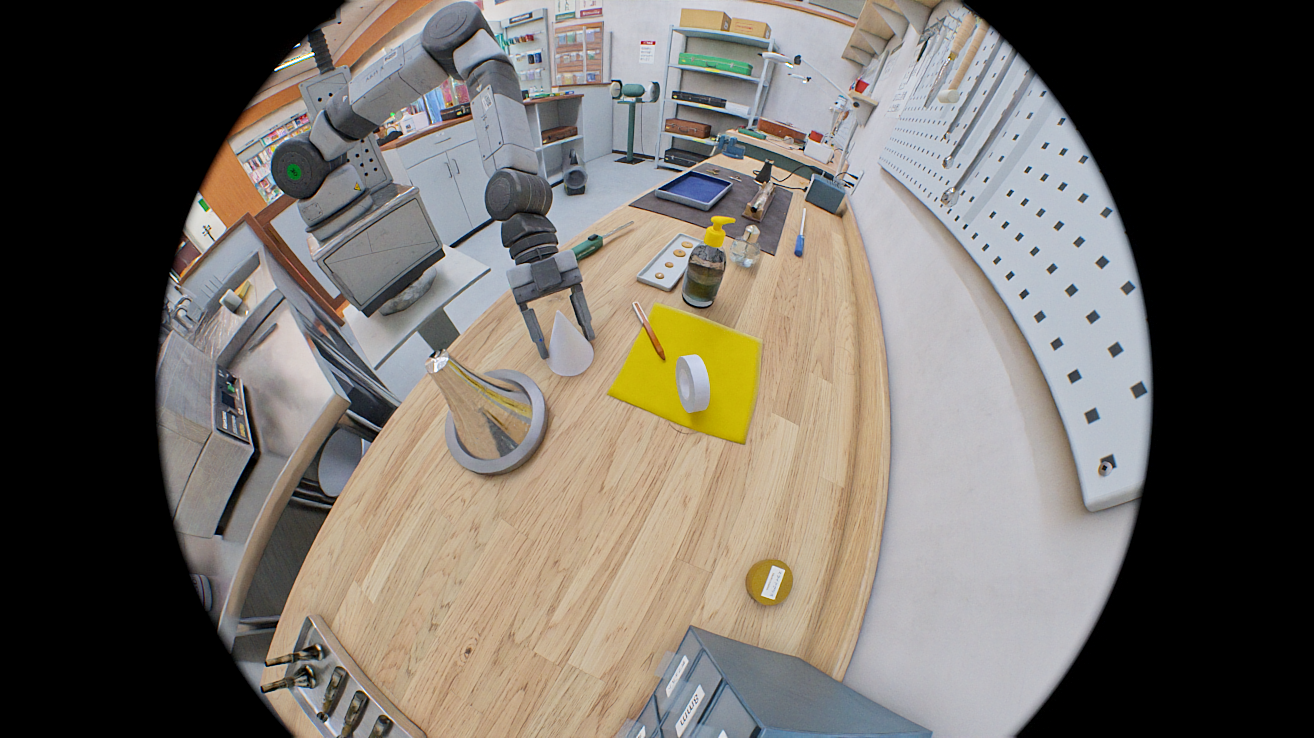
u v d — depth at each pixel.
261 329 0.288
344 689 0.107
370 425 0.350
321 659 0.113
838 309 0.518
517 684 0.180
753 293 0.499
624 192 2.400
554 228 0.320
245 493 0.143
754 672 0.144
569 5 1.401
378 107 0.172
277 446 0.194
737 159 1.086
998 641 0.061
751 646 0.218
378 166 0.327
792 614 0.242
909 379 0.308
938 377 0.248
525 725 0.154
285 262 0.735
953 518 0.159
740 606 0.248
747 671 0.143
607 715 0.175
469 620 0.208
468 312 1.439
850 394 0.406
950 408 0.214
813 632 0.230
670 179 0.789
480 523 0.265
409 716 0.123
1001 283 0.147
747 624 0.237
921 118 0.307
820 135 1.855
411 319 0.470
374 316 0.468
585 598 0.242
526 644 0.206
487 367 0.367
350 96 0.130
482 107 0.205
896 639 0.143
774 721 0.077
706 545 0.282
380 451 0.282
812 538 0.290
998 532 0.107
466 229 1.768
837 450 0.353
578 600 0.240
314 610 0.148
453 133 1.156
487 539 0.258
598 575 0.256
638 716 0.176
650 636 0.227
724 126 2.413
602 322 0.424
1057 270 0.079
